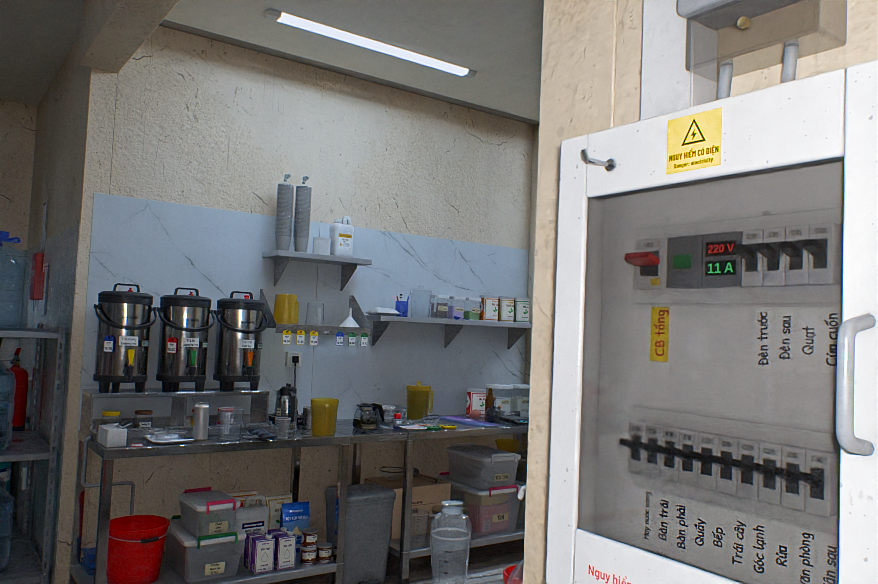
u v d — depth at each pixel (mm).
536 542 858
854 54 597
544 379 866
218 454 3906
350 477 4364
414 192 4670
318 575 3943
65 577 3470
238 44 3979
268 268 4085
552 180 877
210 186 3908
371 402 4453
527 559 869
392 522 4079
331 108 4337
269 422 3734
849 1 603
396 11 3300
